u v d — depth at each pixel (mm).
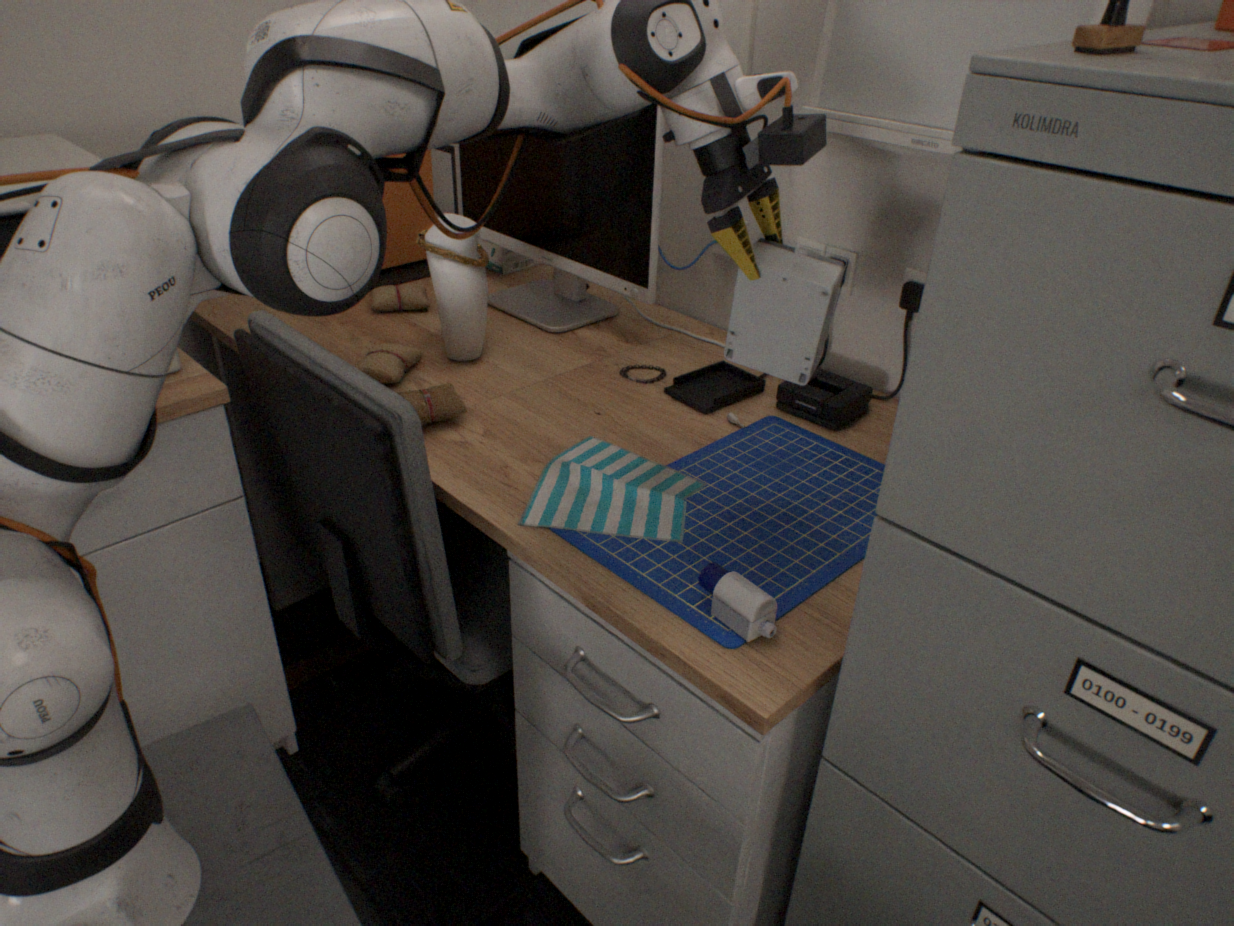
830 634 945
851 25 1223
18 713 518
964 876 833
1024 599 687
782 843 1088
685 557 1051
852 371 1488
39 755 561
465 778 1692
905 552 755
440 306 1422
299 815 858
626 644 1037
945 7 1128
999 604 705
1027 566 676
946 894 859
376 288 1719
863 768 884
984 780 777
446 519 1599
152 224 545
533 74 855
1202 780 632
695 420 1348
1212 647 596
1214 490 562
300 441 1265
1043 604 677
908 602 771
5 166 1205
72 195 529
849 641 839
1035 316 607
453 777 1693
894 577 773
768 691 872
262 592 1510
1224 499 559
